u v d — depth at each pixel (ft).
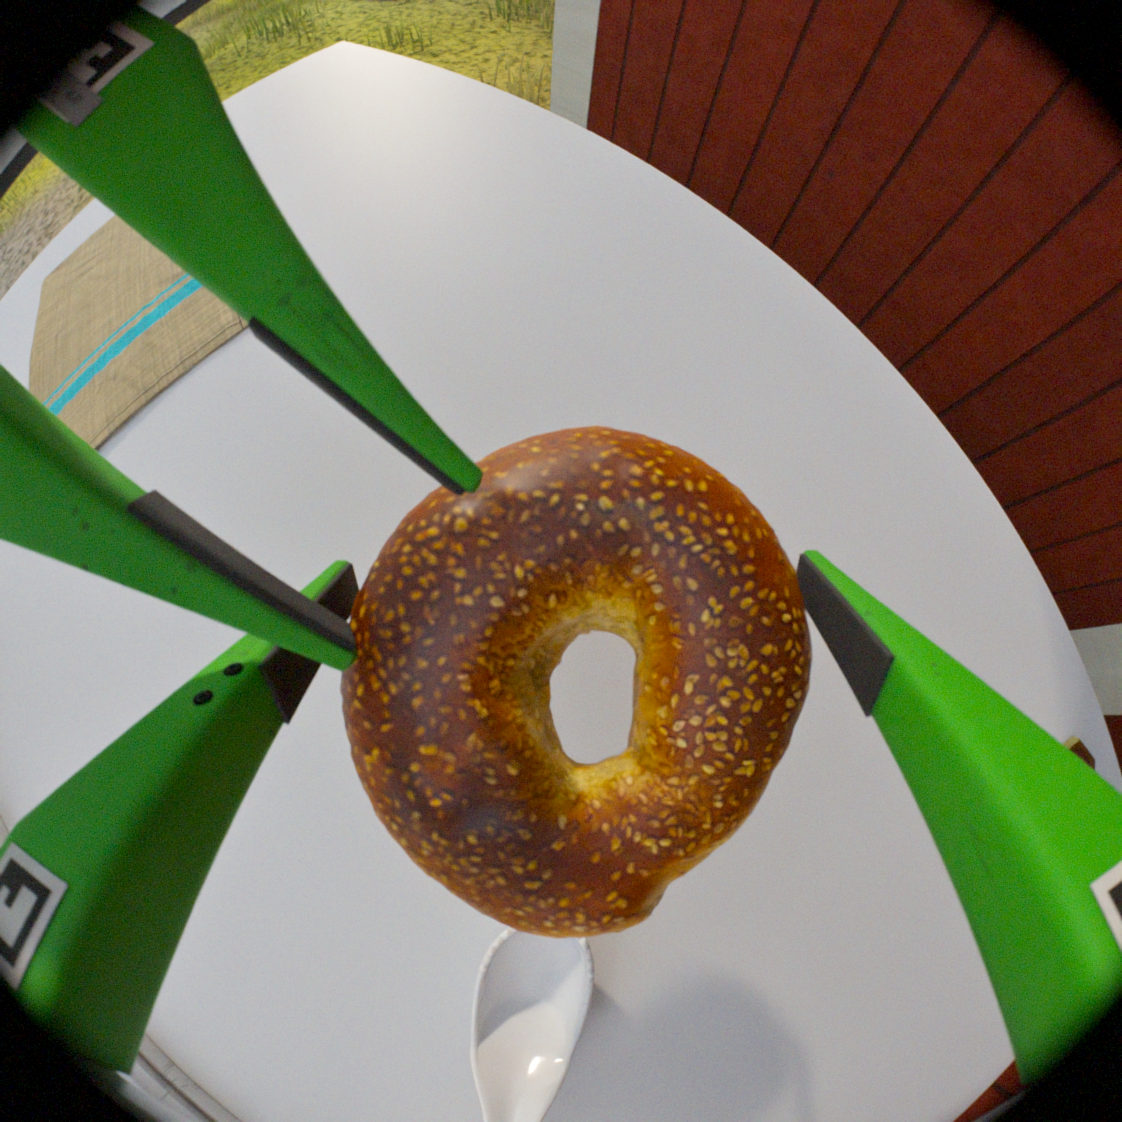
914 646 0.212
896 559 0.686
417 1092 0.465
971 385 1.696
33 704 0.542
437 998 0.519
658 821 0.254
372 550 0.644
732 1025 0.524
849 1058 0.497
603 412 0.700
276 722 0.233
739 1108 0.474
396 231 0.758
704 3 1.132
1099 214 0.646
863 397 0.740
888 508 0.702
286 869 0.546
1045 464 1.534
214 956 0.493
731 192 2.044
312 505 0.651
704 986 0.542
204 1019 0.452
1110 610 1.467
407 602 0.281
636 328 0.733
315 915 0.535
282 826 0.560
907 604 0.673
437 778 0.262
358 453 0.669
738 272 0.776
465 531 0.289
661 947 0.556
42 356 0.658
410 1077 0.474
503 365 0.707
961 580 0.688
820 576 0.296
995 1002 0.506
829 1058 0.500
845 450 0.716
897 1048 0.496
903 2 0.597
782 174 1.723
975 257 1.257
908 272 1.597
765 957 0.554
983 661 0.662
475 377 0.701
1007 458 1.733
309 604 0.228
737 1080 0.493
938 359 1.777
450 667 0.275
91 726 0.553
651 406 0.707
